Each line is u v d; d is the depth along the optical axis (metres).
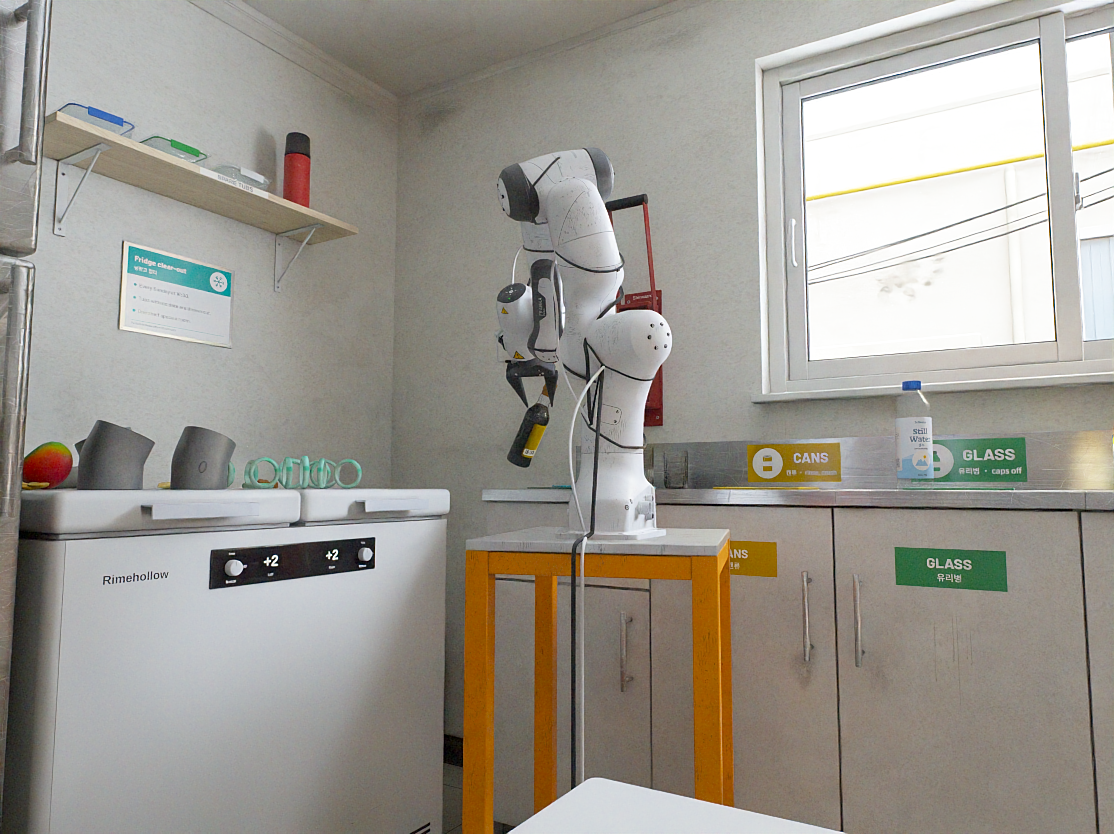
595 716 1.717
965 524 1.367
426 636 1.818
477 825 1.147
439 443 2.625
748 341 2.087
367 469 2.637
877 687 1.421
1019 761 1.298
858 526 1.460
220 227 2.188
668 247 2.233
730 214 2.141
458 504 2.563
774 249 2.140
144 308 1.981
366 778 1.637
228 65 2.235
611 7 2.308
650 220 2.270
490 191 2.593
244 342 2.240
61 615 1.137
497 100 2.607
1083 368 1.746
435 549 1.860
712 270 2.156
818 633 1.483
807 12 2.071
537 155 2.502
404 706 1.745
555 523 1.809
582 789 0.424
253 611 1.417
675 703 1.622
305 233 2.345
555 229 1.317
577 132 2.428
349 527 1.627
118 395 1.920
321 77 2.528
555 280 1.567
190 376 2.089
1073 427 1.689
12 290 1.039
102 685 1.182
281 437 2.337
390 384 2.752
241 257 2.244
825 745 1.461
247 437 2.234
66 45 1.850
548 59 2.509
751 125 2.129
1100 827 1.235
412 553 1.790
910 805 1.379
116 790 1.193
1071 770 1.260
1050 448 1.695
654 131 2.285
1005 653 1.321
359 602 1.642
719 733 1.071
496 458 2.496
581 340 1.352
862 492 1.450
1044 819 1.274
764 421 2.047
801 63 2.140
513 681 1.837
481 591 1.177
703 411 2.139
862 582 1.449
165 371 2.028
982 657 1.338
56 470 1.359
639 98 2.321
